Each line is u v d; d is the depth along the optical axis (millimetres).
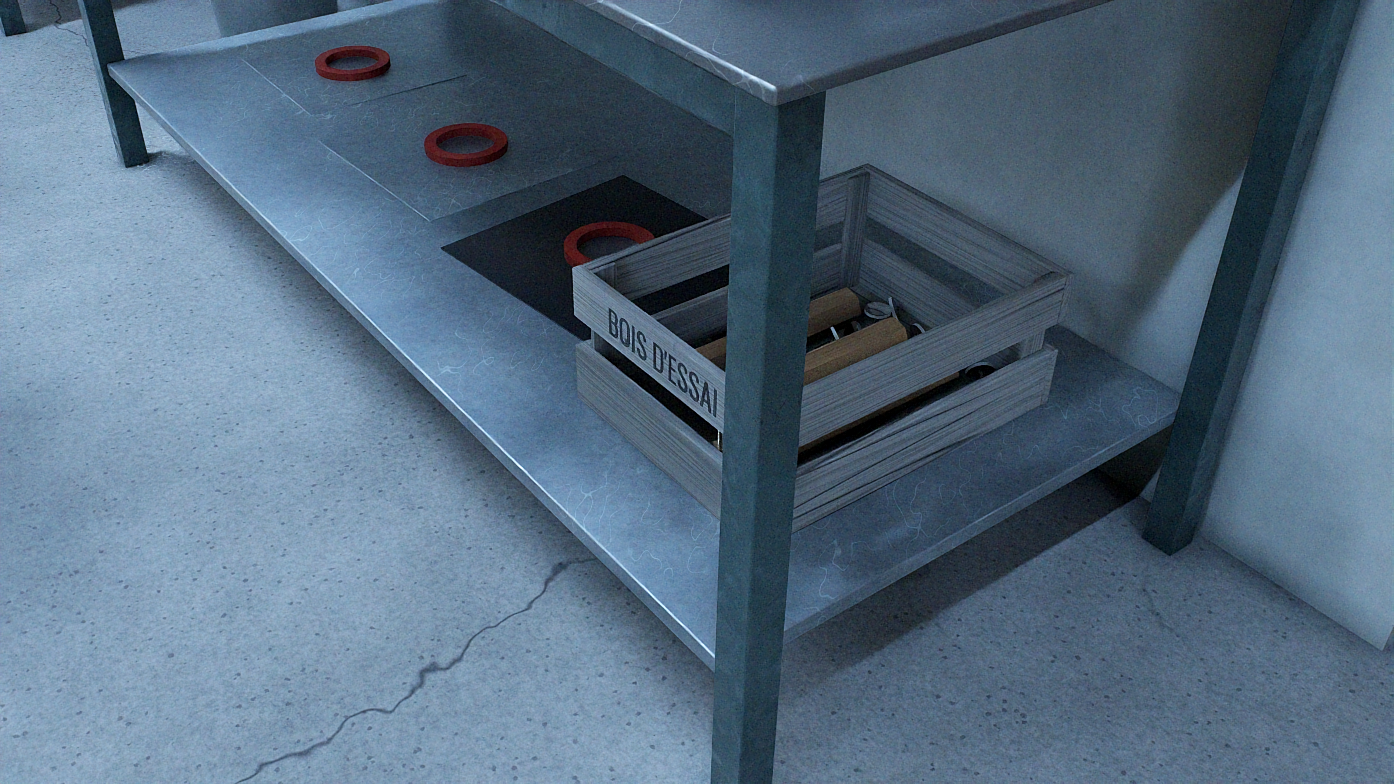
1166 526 1502
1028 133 1543
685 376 1237
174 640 1392
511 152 1904
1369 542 1369
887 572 1229
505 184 1825
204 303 1913
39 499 1567
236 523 1538
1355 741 1306
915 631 1416
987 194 1628
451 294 1601
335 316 1890
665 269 1407
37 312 1888
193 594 1446
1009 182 1593
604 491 1314
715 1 873
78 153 2288
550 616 1427
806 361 1403
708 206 1787
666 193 1815
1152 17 1360
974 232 1424
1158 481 1488
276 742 1287
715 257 1444
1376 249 1254
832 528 1275
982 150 1610
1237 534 1502
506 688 1346
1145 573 1492
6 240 2048
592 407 1415
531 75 2129
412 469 1621
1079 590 1469
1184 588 1474
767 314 885
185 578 1465
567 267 1651
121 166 2251
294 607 1432
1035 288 1322
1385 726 1322
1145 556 1515
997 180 1607
